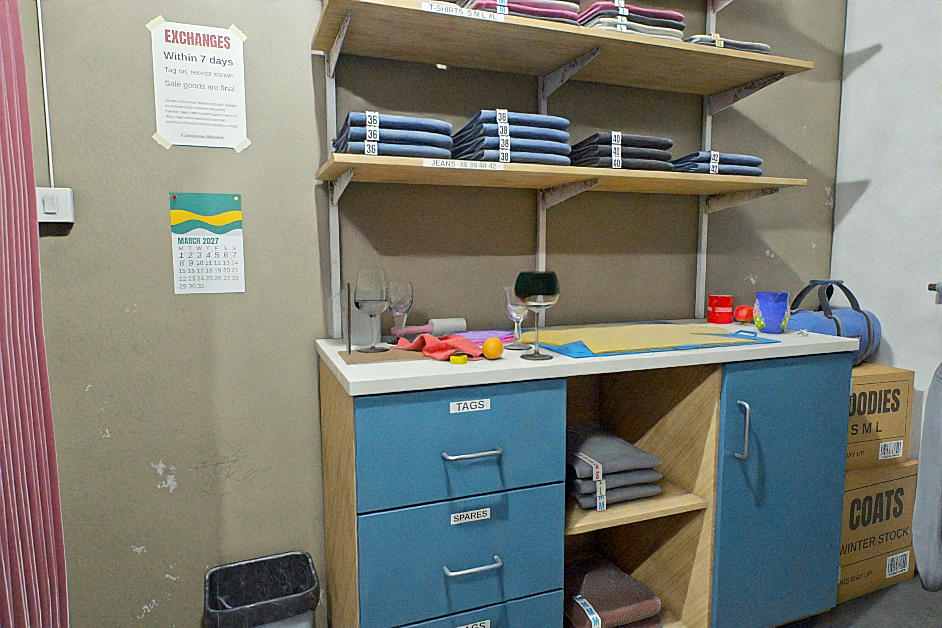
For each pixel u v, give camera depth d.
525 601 1.356
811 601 1.707
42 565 0.951
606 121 1.956
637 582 1.690
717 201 2.053
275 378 1.655
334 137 1.626
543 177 1.570
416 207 1.753
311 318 1.675
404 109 1.712
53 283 1.445
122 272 1.496
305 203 1.639
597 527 1.454
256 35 1.553
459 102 1.769
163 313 1.538
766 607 1.643
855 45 2.263
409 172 1.462
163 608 1.608
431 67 1.728
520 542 1.336
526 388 1.303
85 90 1.430
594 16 1.540
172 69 1.489
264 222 1.605
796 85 2.236
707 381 1.556
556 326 1.953
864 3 2.224
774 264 2.284
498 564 1.281
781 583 1.655
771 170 2.233
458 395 1.246
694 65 1.721
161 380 1.552
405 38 1.495
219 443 1.619
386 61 1.680
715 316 1.994
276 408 1.664
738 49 1.657
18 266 0.921
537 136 1.478
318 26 1.428
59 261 1.445
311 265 1.661
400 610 1.246
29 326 0.974
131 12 1.448
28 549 0.898
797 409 1.611
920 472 1.612
